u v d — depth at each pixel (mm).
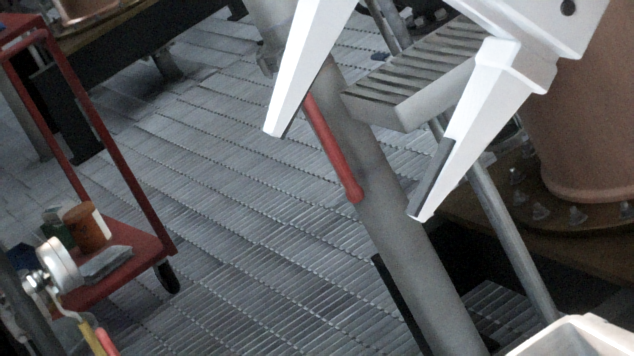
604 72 2778
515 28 610
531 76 610
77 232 4704
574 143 2894
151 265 4428
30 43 4142
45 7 7457
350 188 2725
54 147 4998
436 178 608
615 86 2783
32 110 4958
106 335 1885
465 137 607
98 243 4716
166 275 4499
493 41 618
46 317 1954
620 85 2779
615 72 2771
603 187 2908
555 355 1413
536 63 610
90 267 4508
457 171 609
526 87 613
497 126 612
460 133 610
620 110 2802
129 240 4659
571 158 2924
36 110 4963
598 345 1373
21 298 1842
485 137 611
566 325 1410
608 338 1346
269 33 2736
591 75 2790
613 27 2736
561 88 2837
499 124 612
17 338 1945
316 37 572
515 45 606
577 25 608
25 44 4135
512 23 609
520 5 595
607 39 2747
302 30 574
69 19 6597
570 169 2946
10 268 1837
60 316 4364
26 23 4219
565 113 2865
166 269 4505
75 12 6541
